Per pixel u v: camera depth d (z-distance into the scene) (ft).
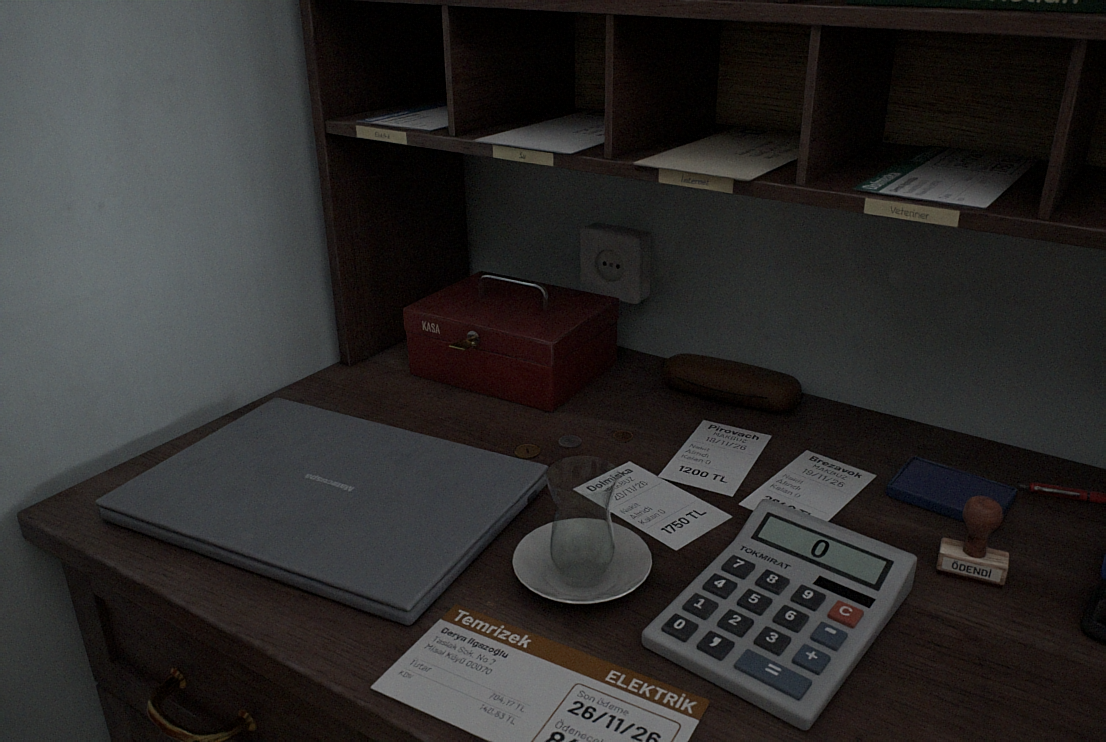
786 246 3.362
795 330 3.459
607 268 3.708
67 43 2.589
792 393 3.254
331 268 3.506
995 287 3.023
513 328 3.305
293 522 2.547
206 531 2.505
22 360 2.682
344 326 3.585
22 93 2.518
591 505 2.773
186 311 3.113
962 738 1.971
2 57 2.455
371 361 3.704
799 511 2.536
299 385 3.500
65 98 2.618
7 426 2.687
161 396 3.104
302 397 3.409
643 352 3.808
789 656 2.118
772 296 3.461
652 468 2.970
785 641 2.142
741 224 3.426
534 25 3.225
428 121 3.210
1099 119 2.646
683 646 2.153
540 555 2.494
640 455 3.044
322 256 3.569
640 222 3.656
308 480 2.745
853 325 3.330
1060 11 2.069
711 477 2.910
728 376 3.317
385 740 2.045
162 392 3.104
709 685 2.106
